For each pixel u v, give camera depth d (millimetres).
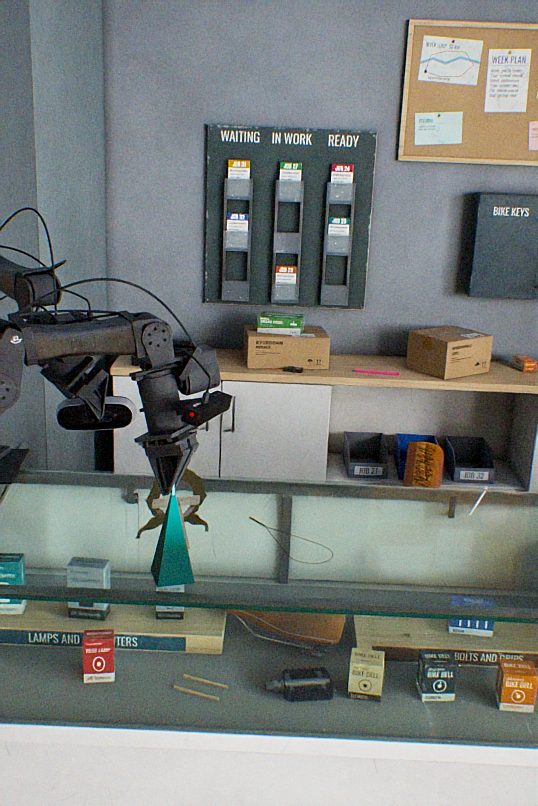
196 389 1450
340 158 3269
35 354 1298
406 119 3229
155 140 3282
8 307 2207
